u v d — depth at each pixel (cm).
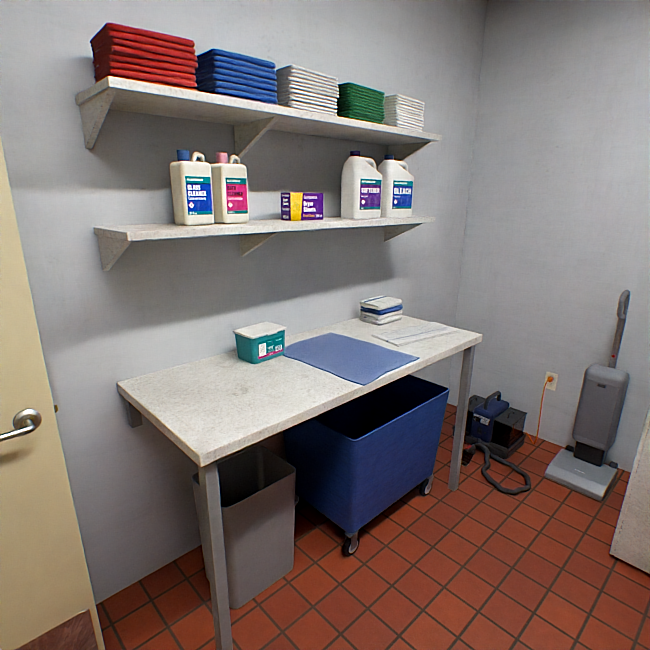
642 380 236.4
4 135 116.4
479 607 166.8
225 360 174.0
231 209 147.4
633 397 241.2
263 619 161.8
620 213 228.4
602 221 235.2
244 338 168.5
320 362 171.4
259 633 156.5
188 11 141.7
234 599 163.6
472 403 282.5
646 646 151.4
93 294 141.4
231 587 161.5
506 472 250.0
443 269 287.8
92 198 134.9
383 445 183.7
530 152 254.9
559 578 179.6
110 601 168.4
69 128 126.4
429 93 236.9
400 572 182.7
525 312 276.5
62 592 131.3
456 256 295.6
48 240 129.2
